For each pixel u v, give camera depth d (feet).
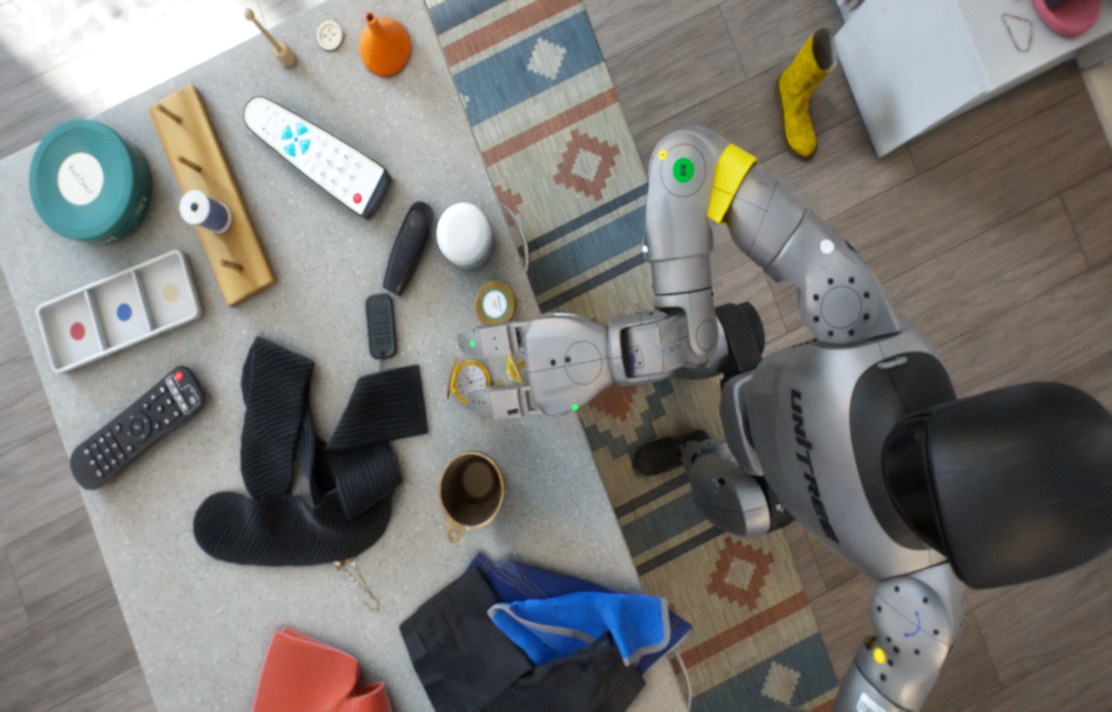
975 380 5.704
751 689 5.597
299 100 2.714
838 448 2.033
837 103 5.769
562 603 2.590
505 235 2.703
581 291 5.691
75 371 2.675
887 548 1.991
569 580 2.617
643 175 5.724
